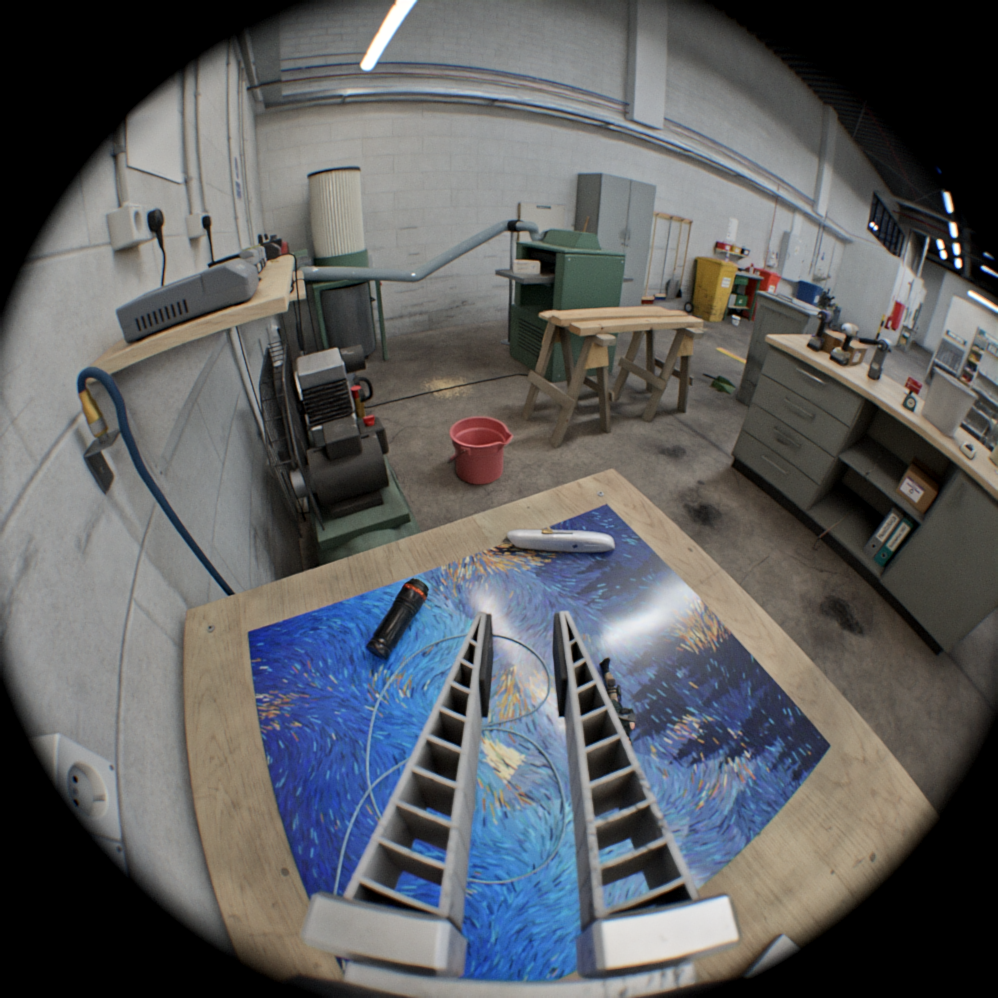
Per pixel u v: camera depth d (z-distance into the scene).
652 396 2.583
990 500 0.789
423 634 0.439
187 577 0.498
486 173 3.227
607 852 0.255
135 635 0.303
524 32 2.152
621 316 2.160
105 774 0.134
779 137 4.039
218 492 0.770
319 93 1.858
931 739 0.809
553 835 0.271
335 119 2.233
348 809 0.277
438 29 1.898
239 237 1.386
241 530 0.878
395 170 2.838
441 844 0.067
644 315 2.229
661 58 2.589
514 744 0.343
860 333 7.608
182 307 0.336
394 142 2.636
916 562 1.191
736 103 3.399
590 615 0.464
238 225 1.345
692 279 5.401
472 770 0.084
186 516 0.559
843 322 7.980
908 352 8.673
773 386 1.770
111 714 0.206
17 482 0.158
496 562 0.527
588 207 3.709
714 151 3.935
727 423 2.726
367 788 0.297
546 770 0.322
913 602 1.215
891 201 6.767
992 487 0.761
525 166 3.324
